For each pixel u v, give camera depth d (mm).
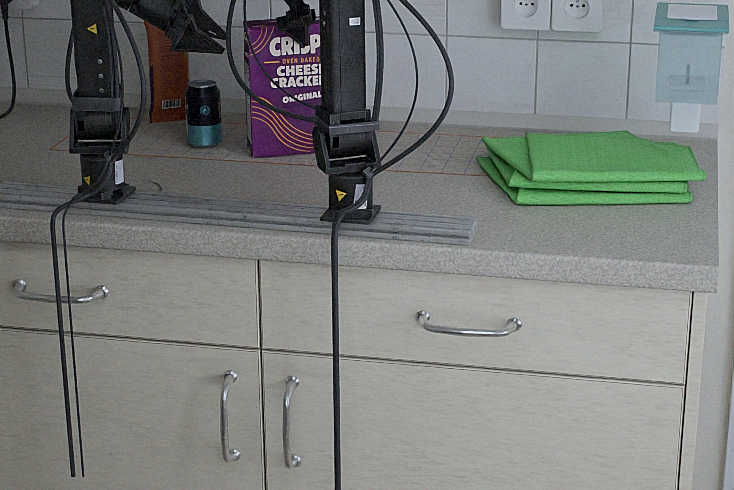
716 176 2327
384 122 2610
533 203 2195
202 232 2109
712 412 2692
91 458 2301
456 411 2144
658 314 2031
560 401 2105
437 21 2542
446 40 2552
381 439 2185
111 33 2079
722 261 2591
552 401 2108
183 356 2206
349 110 2050
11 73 2674
